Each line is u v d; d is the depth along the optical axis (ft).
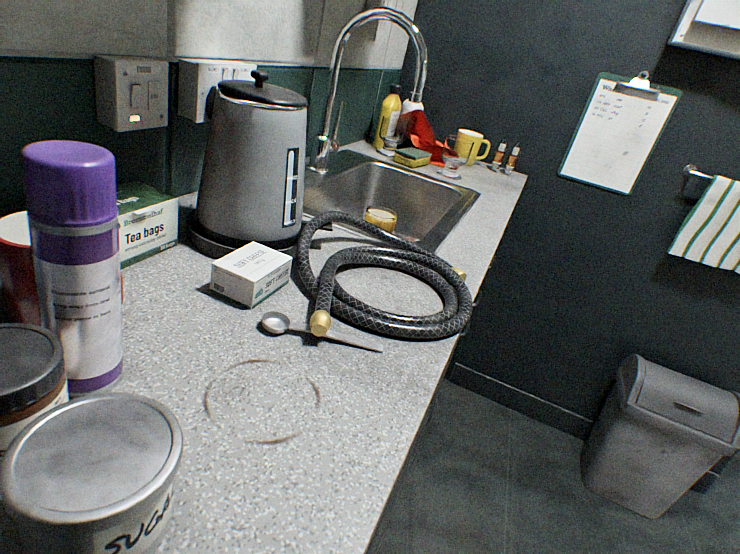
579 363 5.687
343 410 1.458
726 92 4.236
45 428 0.922
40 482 0.827
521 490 5.097
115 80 1.857
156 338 1.564
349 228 2.714
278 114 1.922
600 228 5.048
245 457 1.235
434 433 5.560
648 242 4.918
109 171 1.074
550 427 6.094
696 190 4.590
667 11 4.192
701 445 4.520
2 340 1.050
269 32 2.848
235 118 1.891
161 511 0.942
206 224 2.116
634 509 5.160
